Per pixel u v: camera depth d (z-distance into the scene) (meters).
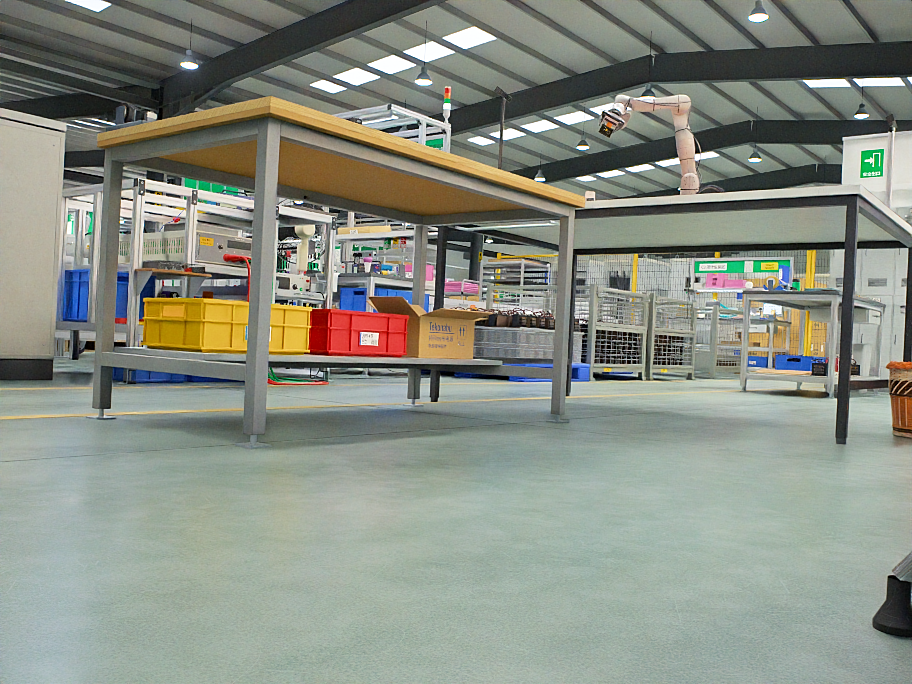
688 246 4.554
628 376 9.375
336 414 3.105
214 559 1.059
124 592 0.908
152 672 0.701
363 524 1.302
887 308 8.286
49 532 1.150
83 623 0.807
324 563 1.067
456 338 3.282
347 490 1.583
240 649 0.763
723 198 3.172
